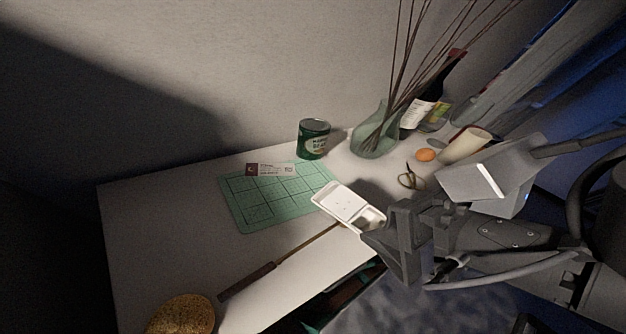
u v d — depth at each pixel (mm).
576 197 97
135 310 254
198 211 367
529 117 1797
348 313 285
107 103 297
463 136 525
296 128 561
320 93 497
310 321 355
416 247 156
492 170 98
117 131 336
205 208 373
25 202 325
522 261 118
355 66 481
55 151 314
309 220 387
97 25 232
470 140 512
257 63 359
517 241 123
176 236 328
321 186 452
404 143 648
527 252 118
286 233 361
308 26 350
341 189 244
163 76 304
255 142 525
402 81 631
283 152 525
